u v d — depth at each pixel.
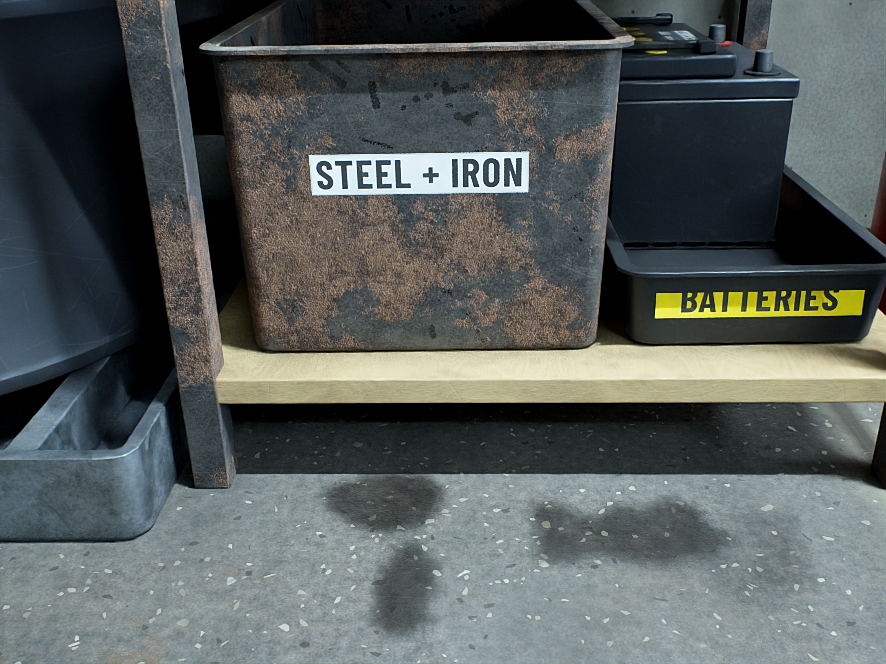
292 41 0.947
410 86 0.657
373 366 0.731
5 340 0.752
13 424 0.836
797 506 0.722
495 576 0.654
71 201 0.761
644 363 0.727
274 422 0.853
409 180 0.686
